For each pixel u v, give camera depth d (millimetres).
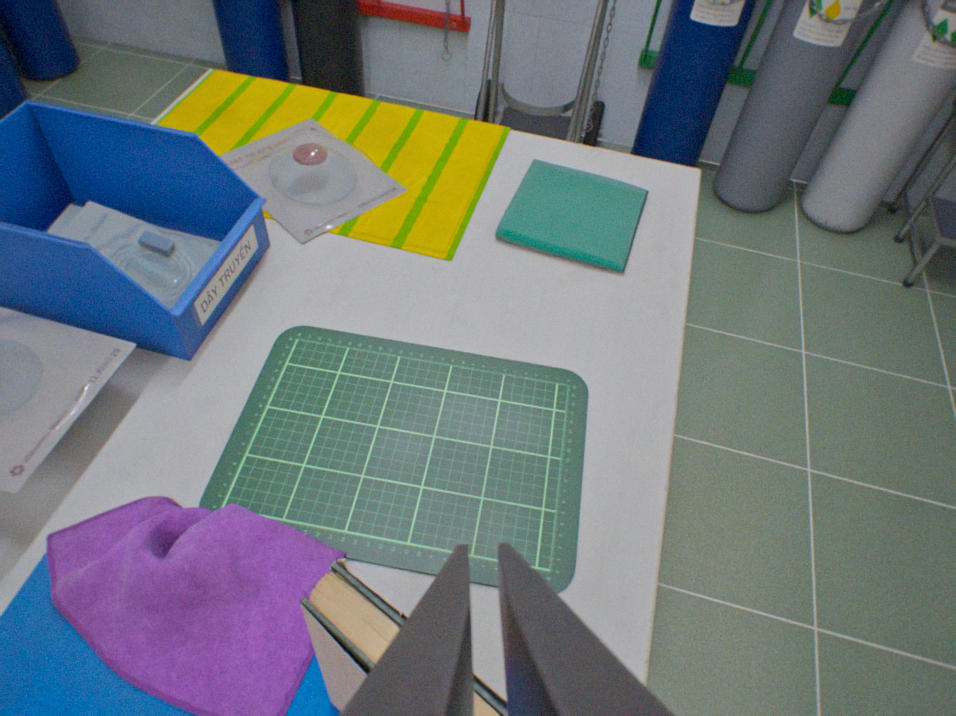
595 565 517
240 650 456
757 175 2155
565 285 711
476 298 691
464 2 2274
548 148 870
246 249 674
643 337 670
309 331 648
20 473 481
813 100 1946
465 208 781
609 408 612
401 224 757
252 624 467
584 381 627
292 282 692
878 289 2072
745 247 2163
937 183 2042
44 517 517
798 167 2377
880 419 1752
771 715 1285
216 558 474
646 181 836
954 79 1816
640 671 469
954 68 1781
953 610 1435
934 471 1658
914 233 2114
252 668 449
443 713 60
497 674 463
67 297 594
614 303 698
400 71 2532
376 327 659
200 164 659
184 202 706
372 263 716
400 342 645
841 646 1375
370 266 713
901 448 1697
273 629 465
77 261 549
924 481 1638
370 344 642
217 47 2673
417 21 2328
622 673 65
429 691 63
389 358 632
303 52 2293
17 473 481
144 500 525
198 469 551
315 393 602
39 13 2397
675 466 1629
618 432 596
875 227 2269
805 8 1786
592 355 651
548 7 2210
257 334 645
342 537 518
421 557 511
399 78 2555
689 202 814
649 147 2207
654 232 774
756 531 1530
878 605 1434
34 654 450
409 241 740
